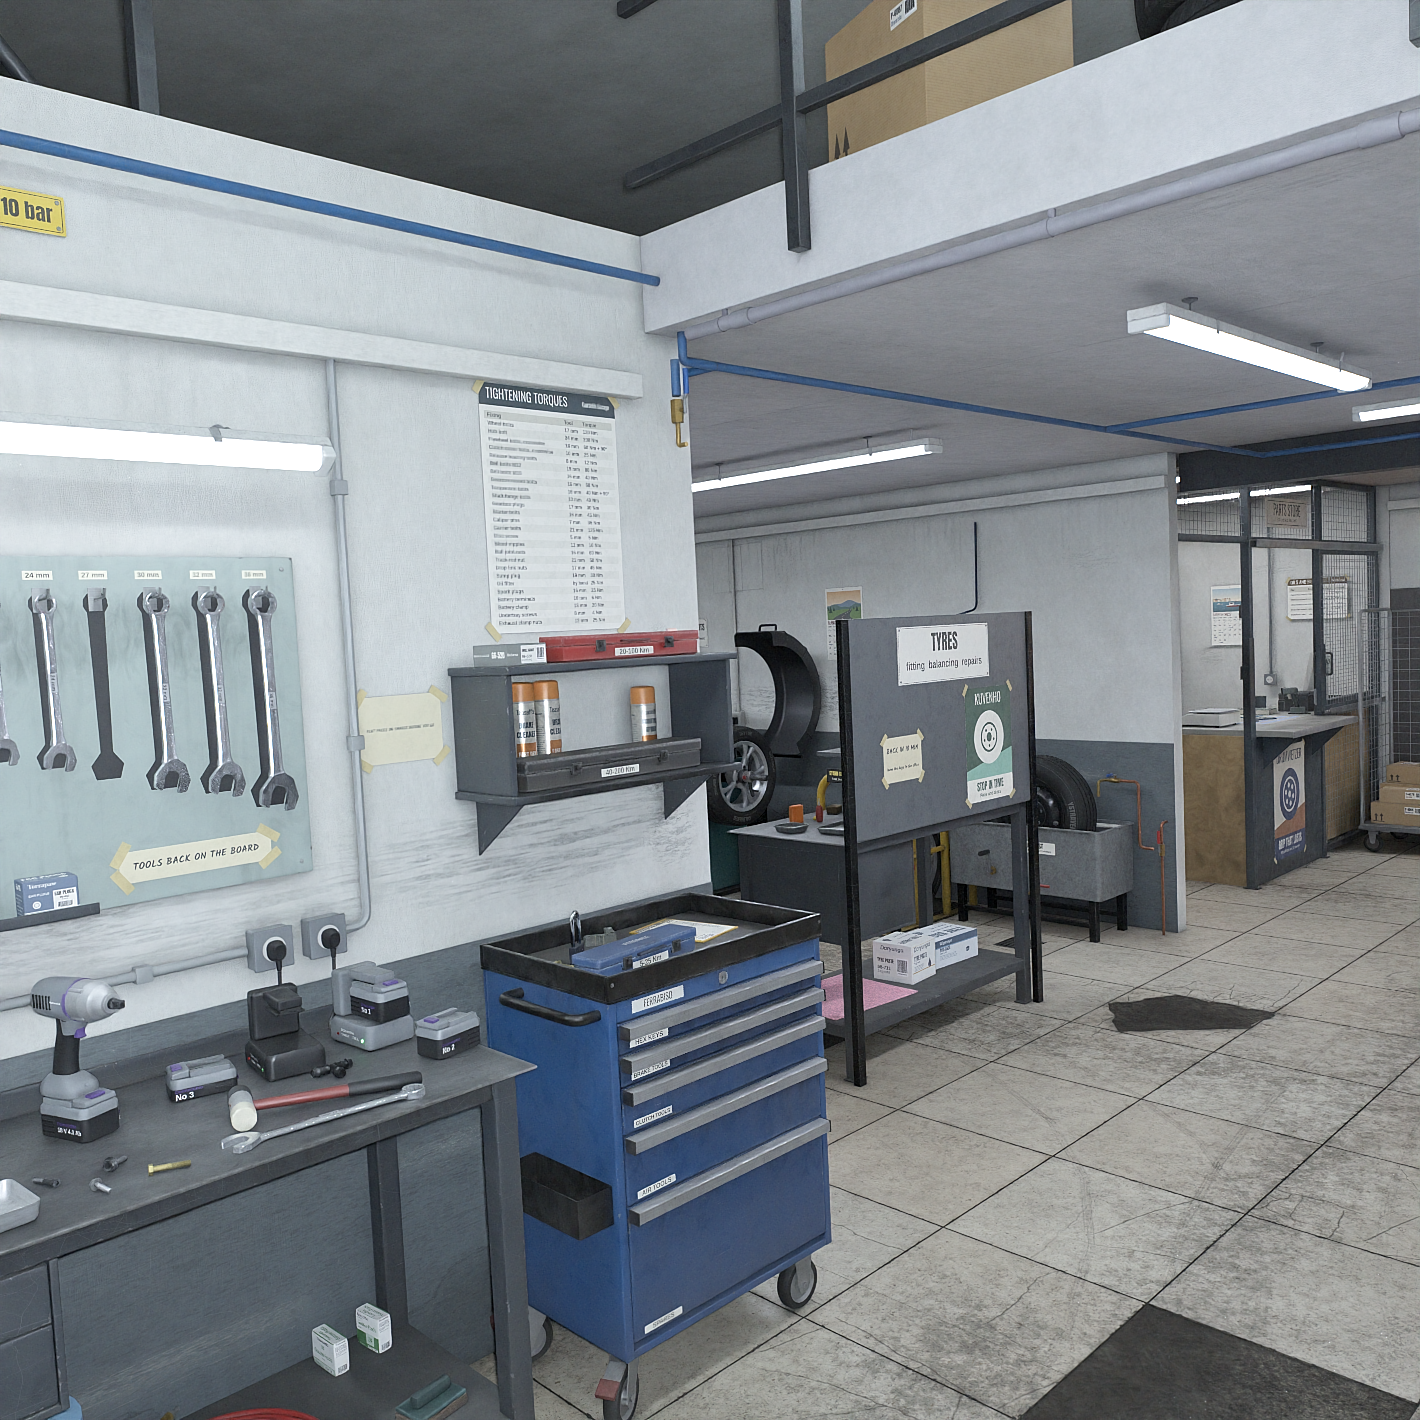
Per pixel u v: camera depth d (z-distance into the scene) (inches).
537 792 109.74
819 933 119.00
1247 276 117.60
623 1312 102.52
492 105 236.31
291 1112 85.10
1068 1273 125.82
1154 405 190.32
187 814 95.30
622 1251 102.20
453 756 112.92
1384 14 77.83
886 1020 185.61
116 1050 92.41
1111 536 258.20
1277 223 101.54
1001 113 97.33
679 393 128.30
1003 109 97.18
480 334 114.38
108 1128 82.64
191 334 94.17
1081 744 266.76
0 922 82.80
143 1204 72.19
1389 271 118.24
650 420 129.33
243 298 98.59
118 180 91.80
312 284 102.69
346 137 247.97
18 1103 86.73
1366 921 256.68
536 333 118.86
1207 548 381.95
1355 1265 124.72
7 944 87.24
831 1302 122.51
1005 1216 138.31
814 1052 119.01
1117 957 238.91
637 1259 103.28
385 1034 97.52
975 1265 128.19
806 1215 118.50
